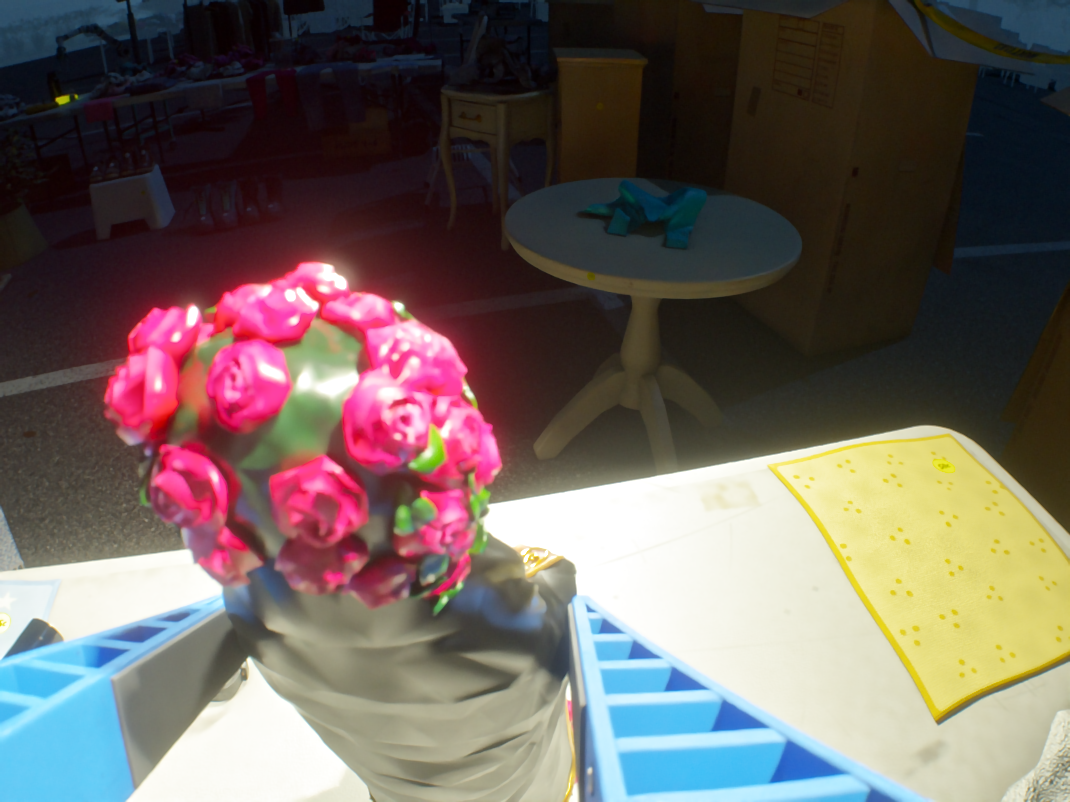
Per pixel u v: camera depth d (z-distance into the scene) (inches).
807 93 73.64
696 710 3.74
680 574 19.25
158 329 3.02
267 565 3.31
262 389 2.76
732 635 17.44
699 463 68.29
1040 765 12.23
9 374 82.28
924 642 16.84
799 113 75.93
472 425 3.29
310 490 2.77
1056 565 18.73
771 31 76.14
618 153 93.60
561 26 179.45
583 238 53.17
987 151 209.67
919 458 23.43
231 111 237.31
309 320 3.03
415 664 4.32
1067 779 11.88
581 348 86.91
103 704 3.73
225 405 2.77
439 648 4.32
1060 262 121.47
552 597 5.82
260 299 2.93
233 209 126.23
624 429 72.93
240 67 151.38
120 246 120.97
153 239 123.04
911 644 16.80
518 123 103.64
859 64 64.70
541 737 6.64
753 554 19.84
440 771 6.44
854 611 17.93
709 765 3.18
